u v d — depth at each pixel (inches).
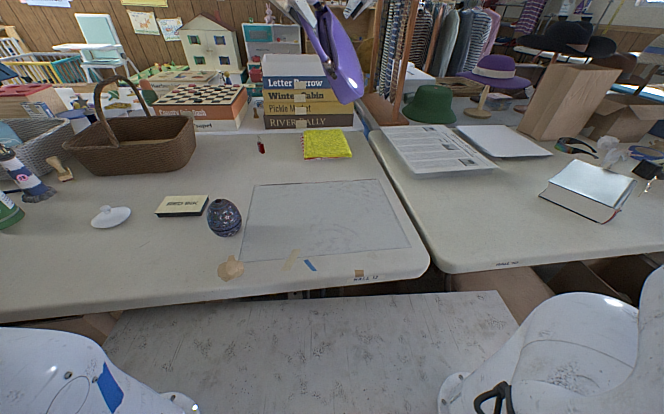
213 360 17.64
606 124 41.28
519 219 26.42
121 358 17.56
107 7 114.51
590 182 28.38
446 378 17.21
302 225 24.73
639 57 51.56
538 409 6.51
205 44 118.54
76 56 115.71
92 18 108.86
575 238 24.45
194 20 112.62
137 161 29.48
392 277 21.63
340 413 15.57
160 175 30.89
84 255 21.10
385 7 44.89
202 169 32.26
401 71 40.16
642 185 32.42
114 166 29.42
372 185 30.56
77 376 7.63
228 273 18.93
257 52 133.18
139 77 103.20
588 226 25.88
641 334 5.83
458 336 19.43
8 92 37.18
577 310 8.67
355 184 30.62
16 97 36.87
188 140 33.21
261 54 134.01
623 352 7.19
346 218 25.73
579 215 27.24
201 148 36.76
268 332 19.24
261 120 46.04
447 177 31.96
